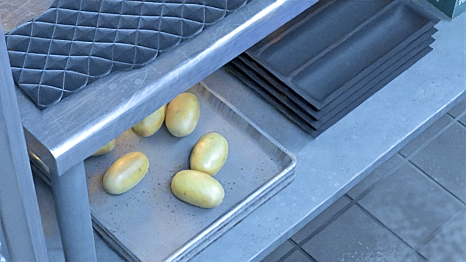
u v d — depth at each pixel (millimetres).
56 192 1319
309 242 2162
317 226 2185
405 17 2088
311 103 1925
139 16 1280
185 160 1927
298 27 2038
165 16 1279
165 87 1240
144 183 1895
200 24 1277
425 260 2149
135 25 1270
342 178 1965
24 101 1209
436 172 2274
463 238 2177
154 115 1924
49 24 1266
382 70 2012
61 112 1201
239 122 1968
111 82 1229
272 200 1932
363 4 2113
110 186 1838
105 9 1285
